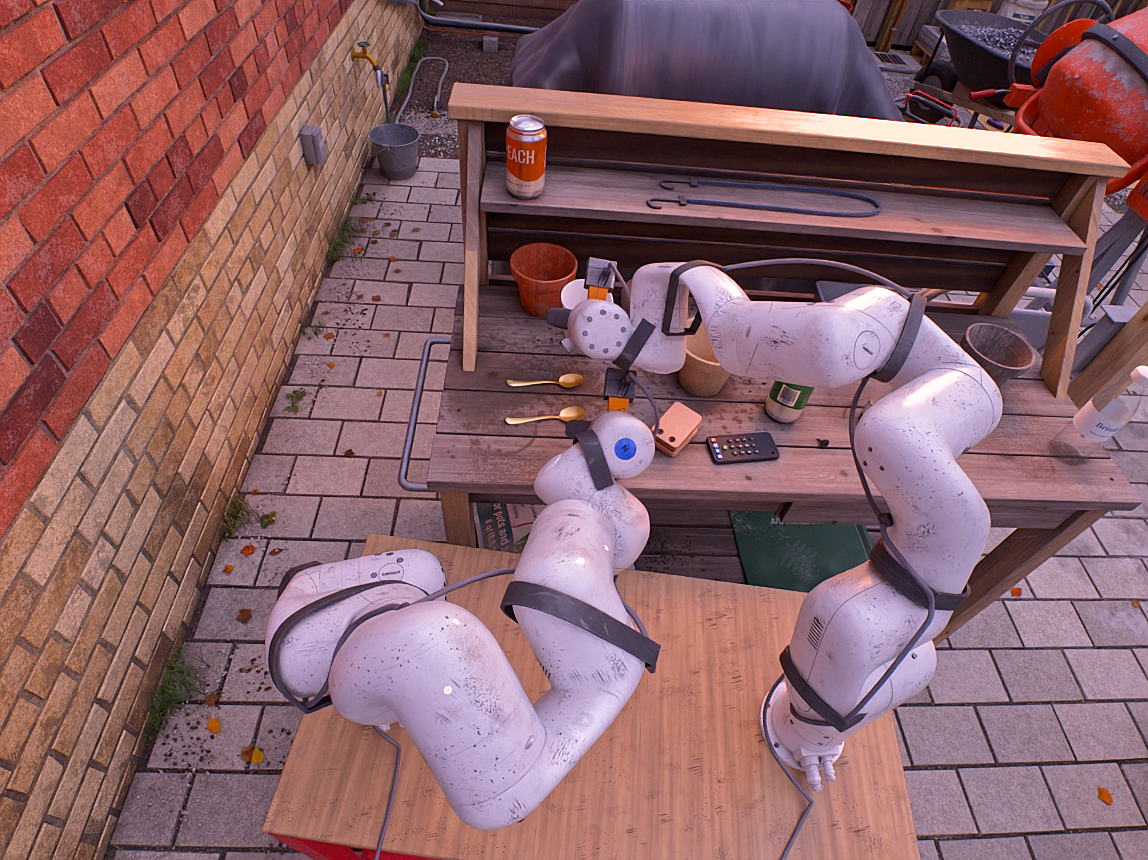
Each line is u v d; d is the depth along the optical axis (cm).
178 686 161.0
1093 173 115.3
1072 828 157.5
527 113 105.5
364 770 84.8
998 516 118.0
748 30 185.3
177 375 162.0
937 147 111.3
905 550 60.3
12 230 106.9
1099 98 208.1
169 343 157.9
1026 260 132.6
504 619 100.4
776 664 99.5
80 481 127.1
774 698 95.0
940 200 123.3
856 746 92.4
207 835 141.1
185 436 167.2
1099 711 178.0
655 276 78.6
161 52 147.6
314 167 257.3
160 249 152.4
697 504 115.4
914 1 512.8
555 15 505.2
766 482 105.8
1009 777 164.3
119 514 140.2
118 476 139.6
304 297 252.2
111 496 137.3
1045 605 199.1
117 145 133.8
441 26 449.7
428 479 100.1
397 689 41.8
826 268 137.1
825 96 191.7
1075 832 157.2
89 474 129.7
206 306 175.2
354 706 44.6
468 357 115.9
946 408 56.5
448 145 359.4
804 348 61.4
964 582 60.7
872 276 69.2
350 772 84.4
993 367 115.5
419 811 82.2
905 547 60.2
